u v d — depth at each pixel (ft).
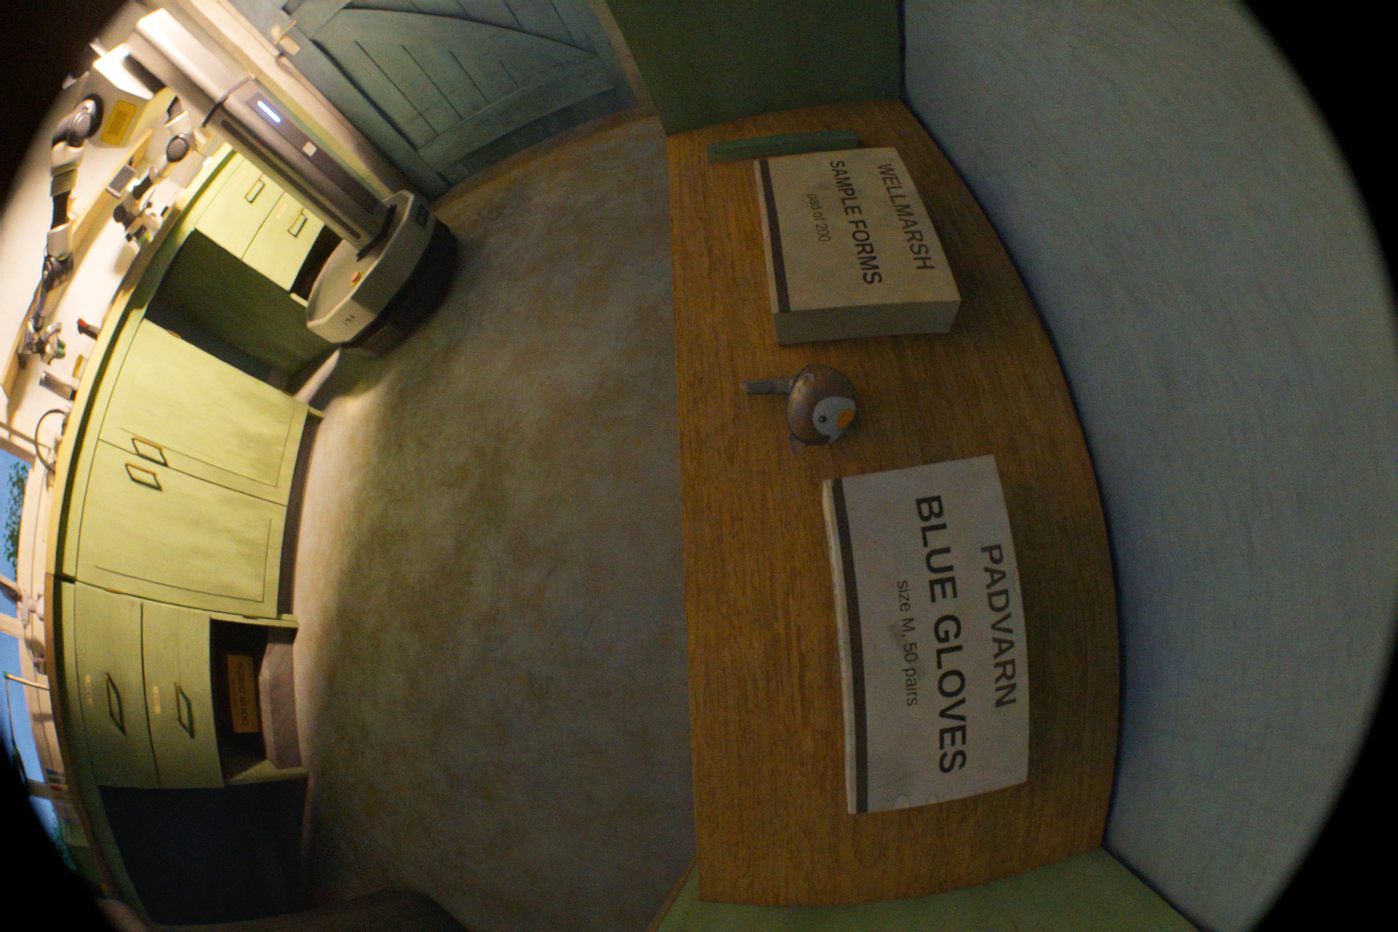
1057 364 0.984
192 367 2.230
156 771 1.132
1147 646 0.633
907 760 0.674
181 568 2.020
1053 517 0.893
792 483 1.143
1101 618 0.770
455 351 3.354
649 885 1.741
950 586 0.753
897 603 0.778
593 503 2.514
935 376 1.099
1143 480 0.690
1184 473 0.534
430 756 2.354
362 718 2.626
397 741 2.467
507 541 2.625
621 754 2.037
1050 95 0.583
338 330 3.089
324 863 2.339
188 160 2.019
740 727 0.996
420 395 3.346
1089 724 0.695
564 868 1.886
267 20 1.243
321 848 2.401
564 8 2.567
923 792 0.640
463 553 2.712
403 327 3.452
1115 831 0.521
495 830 2.070
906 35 1.125
